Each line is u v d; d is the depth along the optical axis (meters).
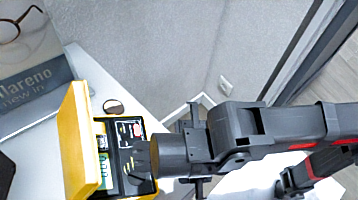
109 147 0.640
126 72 1.027
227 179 0.792
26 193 0.629
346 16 1.040
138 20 0.883
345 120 0.402
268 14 1.098
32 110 0.672
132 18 0.859
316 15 0.983
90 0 0.718
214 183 1.670
